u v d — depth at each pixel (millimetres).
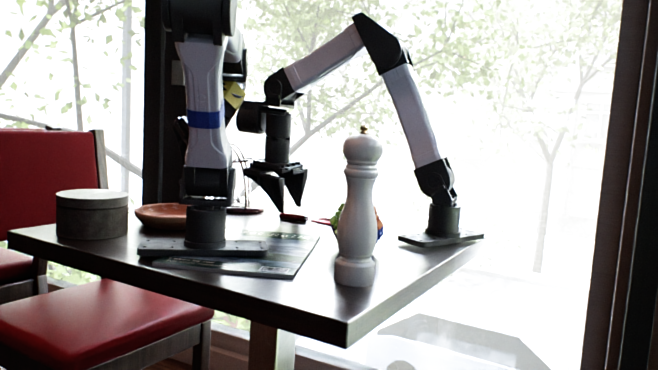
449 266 962
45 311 1295
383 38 1055
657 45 1284
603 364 1508
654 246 1263
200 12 715
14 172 1394
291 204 1433
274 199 1189
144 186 2239
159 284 778
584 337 1525
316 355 1964
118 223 958
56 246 891
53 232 967
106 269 833
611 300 1488
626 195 1383
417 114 1065
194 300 746
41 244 911
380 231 944
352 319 638
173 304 1396
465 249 1046
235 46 924
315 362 1929
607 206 1476
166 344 1331
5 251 1782
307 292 723
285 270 799
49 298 1385
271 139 1180
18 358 1202
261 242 920
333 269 841
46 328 1204
